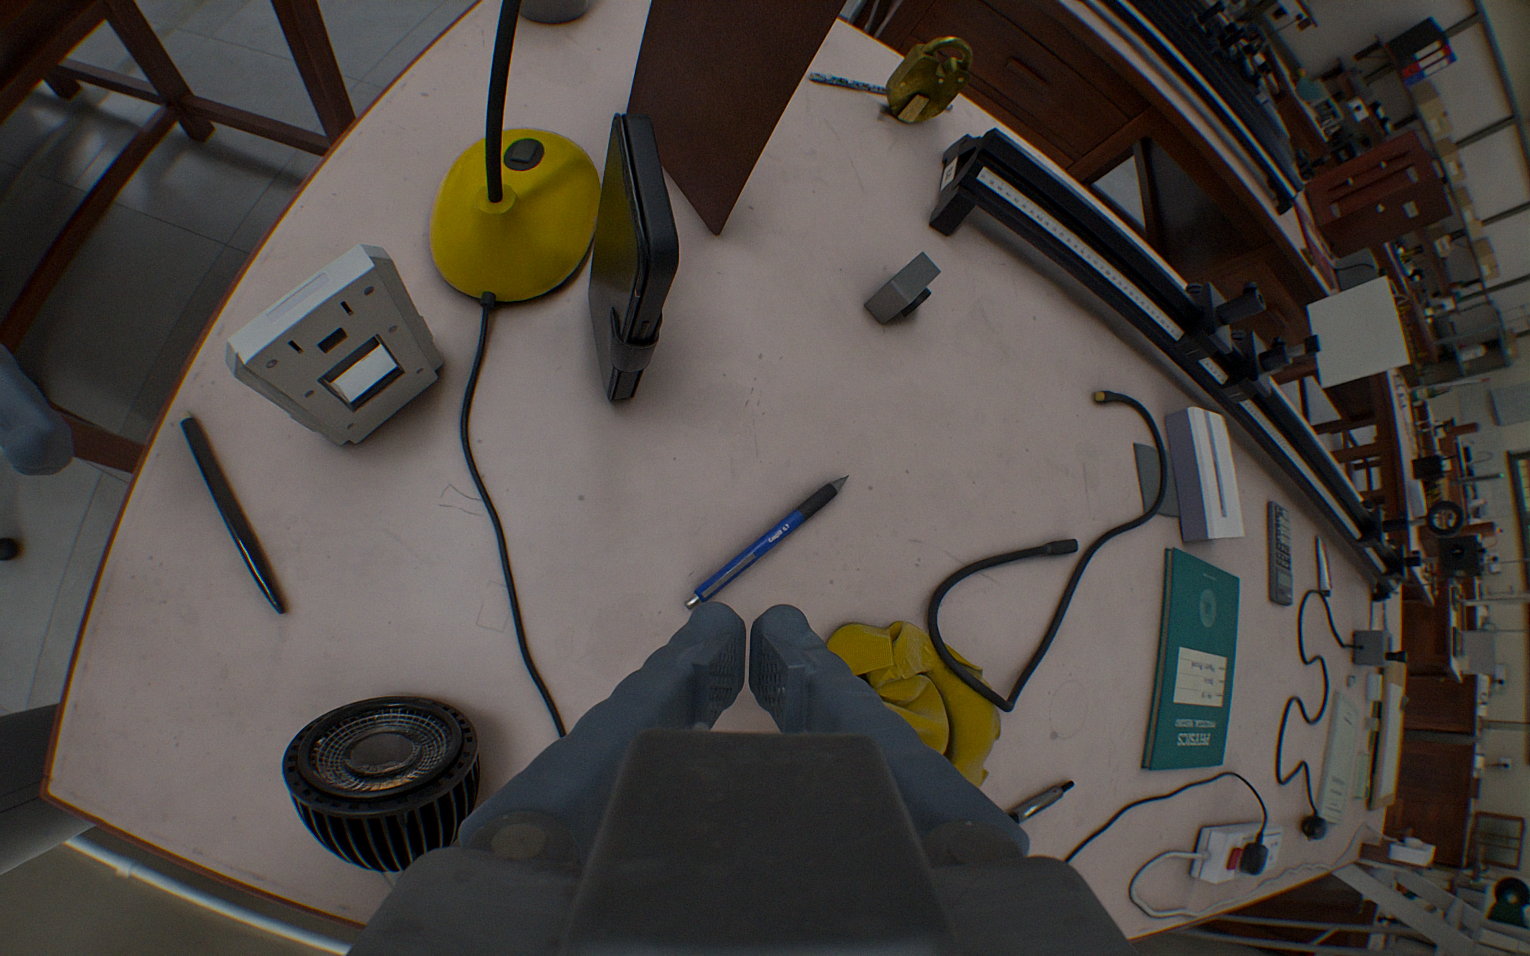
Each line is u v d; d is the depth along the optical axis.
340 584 0.249
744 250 0.381
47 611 0.602
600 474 0.318
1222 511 0.524
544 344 0.315
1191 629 0.517
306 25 0.559
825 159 0.427
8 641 0.547
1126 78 0.843
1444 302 3.108
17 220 0.601
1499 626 2.839
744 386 0.364
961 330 0.452
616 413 0.328
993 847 0.079
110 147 0.716
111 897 0.430
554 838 0.076
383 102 0.286
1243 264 1.199
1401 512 0.696
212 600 0.215
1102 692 0.459
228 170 0.864
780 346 0.379
